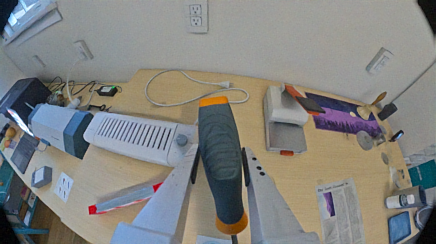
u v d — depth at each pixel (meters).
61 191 0.321
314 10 0.283
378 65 0.318
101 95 0.605
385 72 0.345
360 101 0.523
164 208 0.053
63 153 0.411
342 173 0.321
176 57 0.518
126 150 0.291
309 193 0.296
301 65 0.459
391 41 0.242
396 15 0.171
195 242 0.236
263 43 0.420
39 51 0.446
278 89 0.399
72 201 0.244
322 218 0.255
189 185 0.074
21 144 0.381
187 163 0.083
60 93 0.598
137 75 0.545
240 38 0.419
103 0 0.298
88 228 0.215
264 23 0.359
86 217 0.230
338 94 0.529
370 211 0.239
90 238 0.201
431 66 0.192
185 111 0.436
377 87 0.420
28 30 0.295
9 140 0.356
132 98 0.466
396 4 0.147
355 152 0.359
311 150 0.368
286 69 0.491
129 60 0.543
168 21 0.387
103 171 0.309
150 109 0.438
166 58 0.526
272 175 0.328
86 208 0.243
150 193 0.259
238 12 0.344
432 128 0.206
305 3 0.274
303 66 0.460
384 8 0.179
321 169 0.332
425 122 0.243
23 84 0.446
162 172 0.325
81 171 0.298
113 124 0.321
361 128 0.417
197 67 0.553
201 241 0.237
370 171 0.314
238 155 0.083
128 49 0.491
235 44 0.442
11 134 0.380
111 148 0.295
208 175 0.085
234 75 0.547
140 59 0.537
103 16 0.351
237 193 0.086
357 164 0.333
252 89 0.504
